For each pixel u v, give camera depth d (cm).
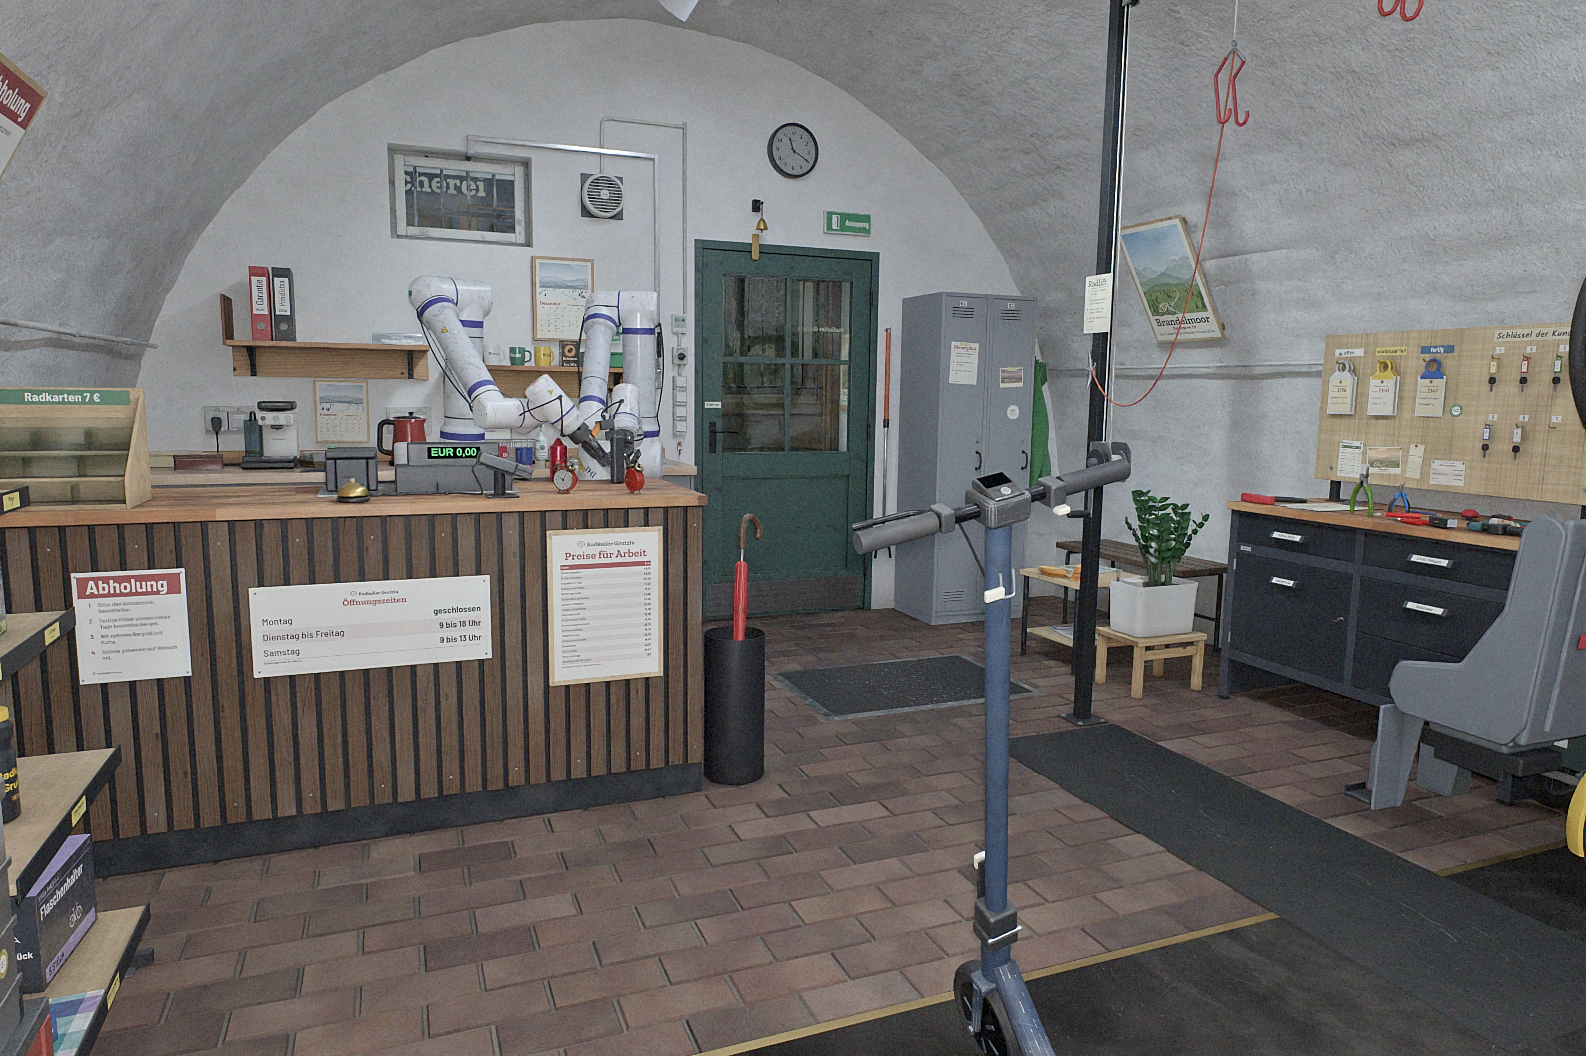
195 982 211.6
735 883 257.4
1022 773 335.0
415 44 437.6
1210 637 513.3
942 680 440.4
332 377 459.5
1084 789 320.6
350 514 264.0
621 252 504.8
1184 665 472.7
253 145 410.3
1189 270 462.5
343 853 270.9
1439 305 372.0
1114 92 358.1
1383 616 351.1
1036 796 315.9
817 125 535.6
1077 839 285.8
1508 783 313.3
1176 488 530.3
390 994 208.3
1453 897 254.2
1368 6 318.4
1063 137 471.5
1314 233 401.3
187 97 313.1
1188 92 400.3
